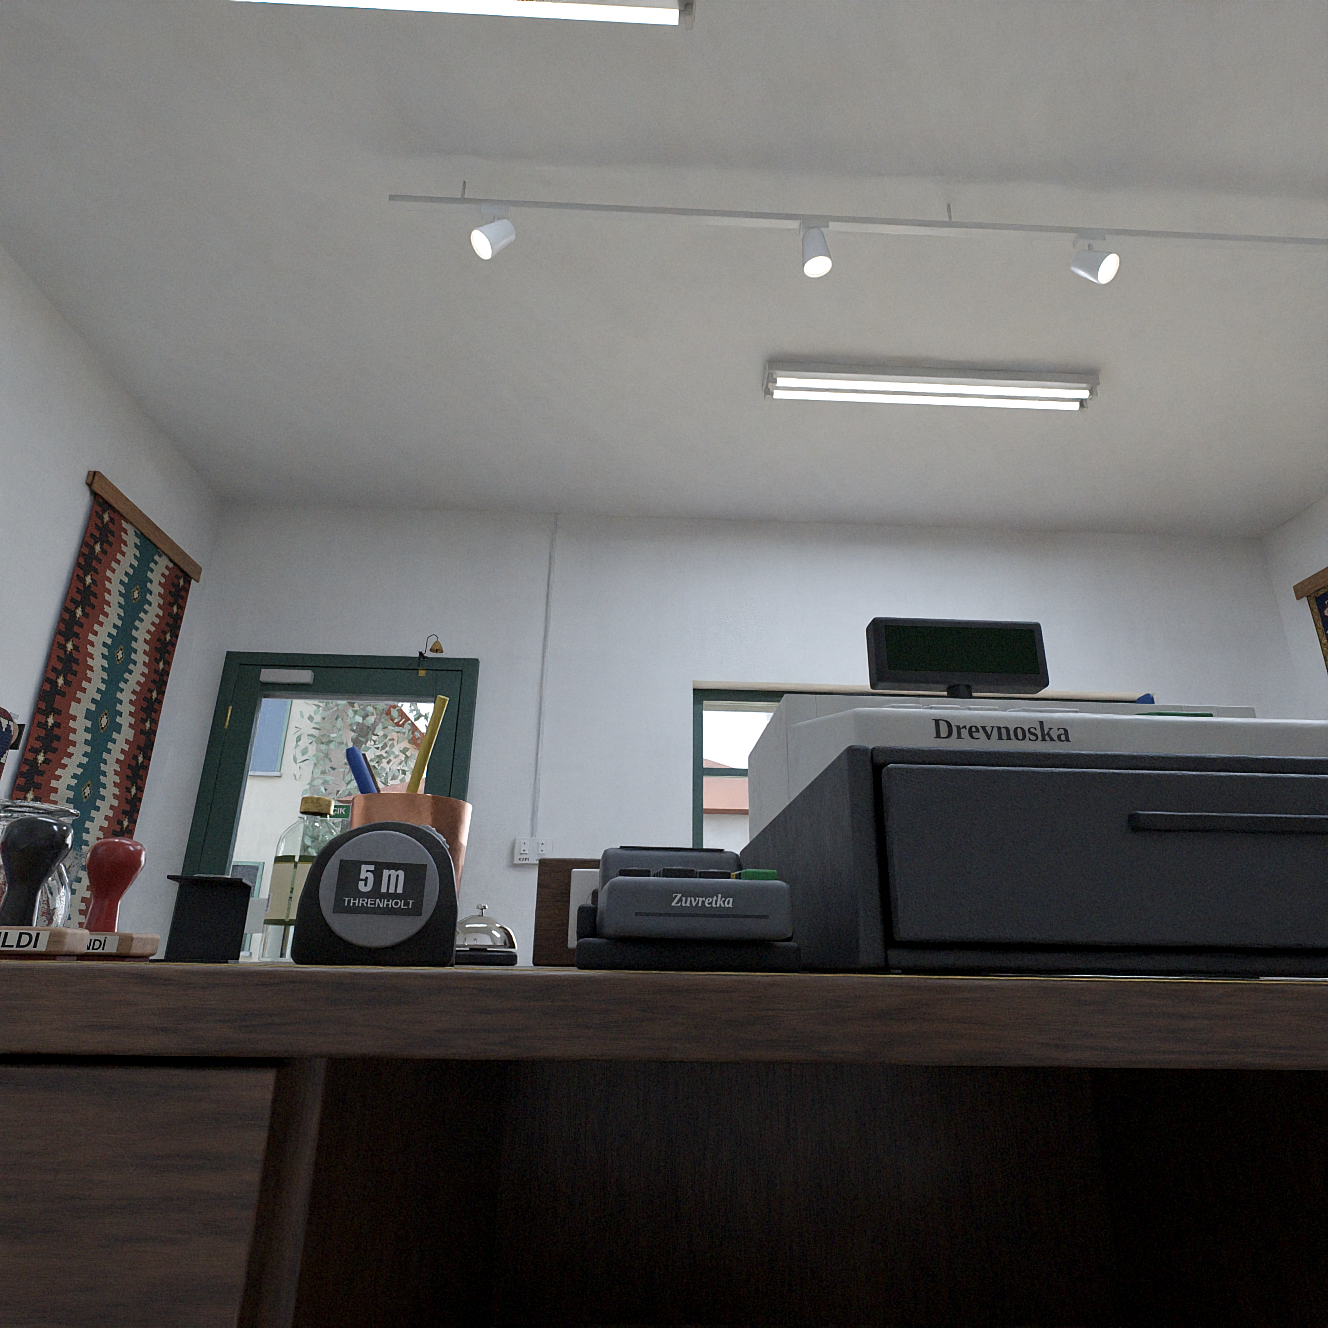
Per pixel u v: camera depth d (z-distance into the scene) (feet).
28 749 9.075
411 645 12.669
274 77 6.907
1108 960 1.185
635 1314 2.638
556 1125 2.807
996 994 1.079
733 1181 2.773
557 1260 2.678
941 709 1.448
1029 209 7.990
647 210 7.720
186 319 9.542
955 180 7.709
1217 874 1.188
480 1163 2.362
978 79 6.832
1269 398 10.551
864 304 9.165
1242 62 6.672
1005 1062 1.055
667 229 8.272
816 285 8.920
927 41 6.558
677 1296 2.659
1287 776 1.243
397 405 10.959
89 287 9.108
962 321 9.382
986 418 11.023
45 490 9.332
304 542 13.174
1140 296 8.995
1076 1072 2.929
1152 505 13.006
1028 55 6.647
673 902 1.139
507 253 8.583
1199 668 13.085
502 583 13.078
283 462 12.258
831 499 12.987
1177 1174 2.450
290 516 13.317
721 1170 2.782
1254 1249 2.147
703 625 12.980
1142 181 7.688
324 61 6.778
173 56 6.759
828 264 7.666
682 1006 1.059
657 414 11.052
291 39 6.619
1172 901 1.173
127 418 10.789
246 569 12.977
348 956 1.234
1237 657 13.176
